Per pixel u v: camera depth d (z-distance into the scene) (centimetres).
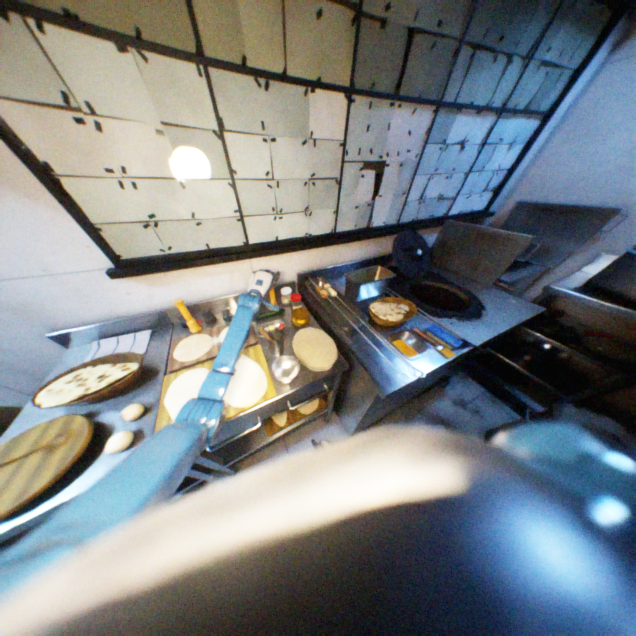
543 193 155.6
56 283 74.8
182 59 57.5
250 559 6.3
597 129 132.5
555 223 152.0
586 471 14.1
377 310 95.7
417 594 5.4
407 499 7.3
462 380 170.5
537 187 157.4
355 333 91.9
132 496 24.6
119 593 6.3
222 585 5.9
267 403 69.7
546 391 165.1
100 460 57.0
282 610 5.3
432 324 91.4
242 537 7.0
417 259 138.1
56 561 17.0
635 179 126.5
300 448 127.7
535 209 158.3
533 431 17.3
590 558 6.2
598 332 146.2
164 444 34.0
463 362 133.8
